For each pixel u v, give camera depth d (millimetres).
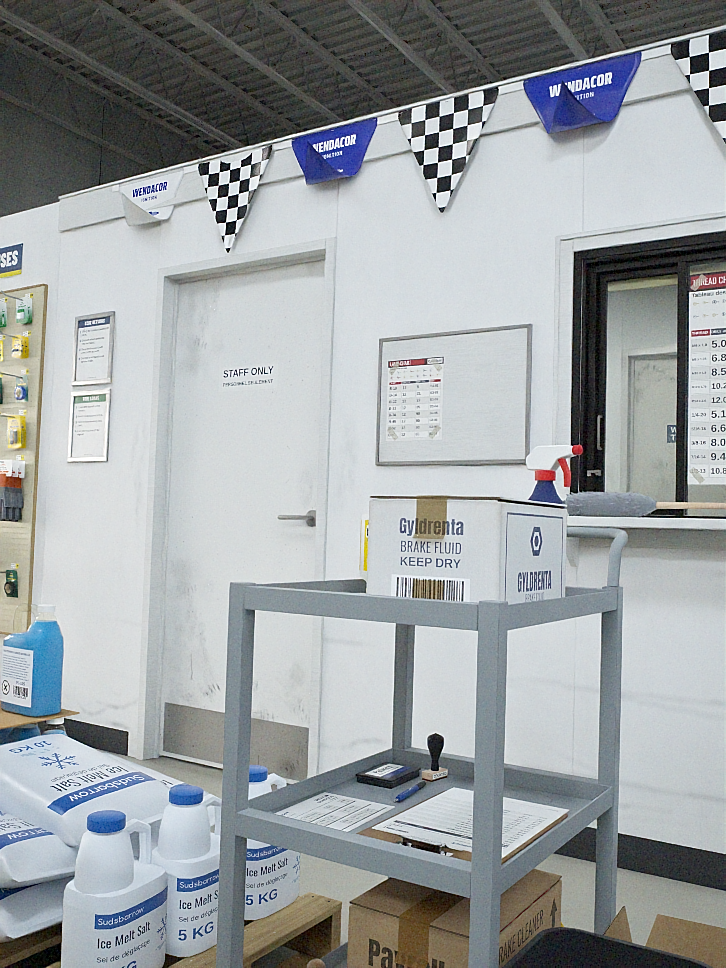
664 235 2649
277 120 9160
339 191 3312
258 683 3453
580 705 2711
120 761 2264
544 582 1342
